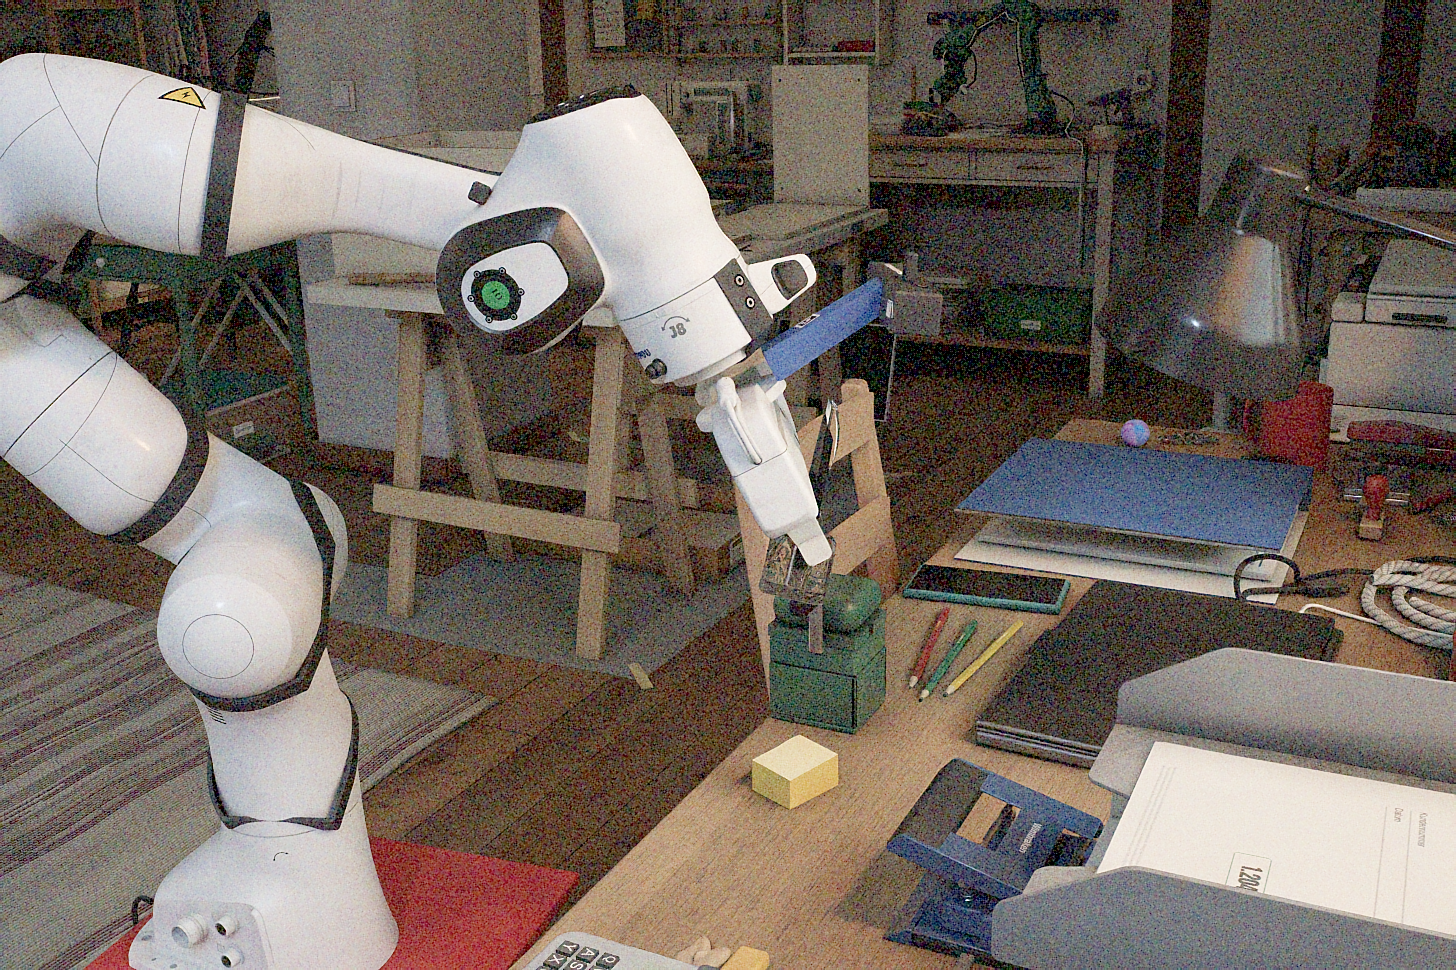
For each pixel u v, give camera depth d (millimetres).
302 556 1067
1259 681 828
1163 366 904
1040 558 1495
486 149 2907
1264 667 825
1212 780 800
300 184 951
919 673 1241
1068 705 1137
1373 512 1526
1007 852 875
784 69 3914
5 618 3339
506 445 4447
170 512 1067
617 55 6100
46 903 2235
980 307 5083
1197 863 721
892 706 1194
